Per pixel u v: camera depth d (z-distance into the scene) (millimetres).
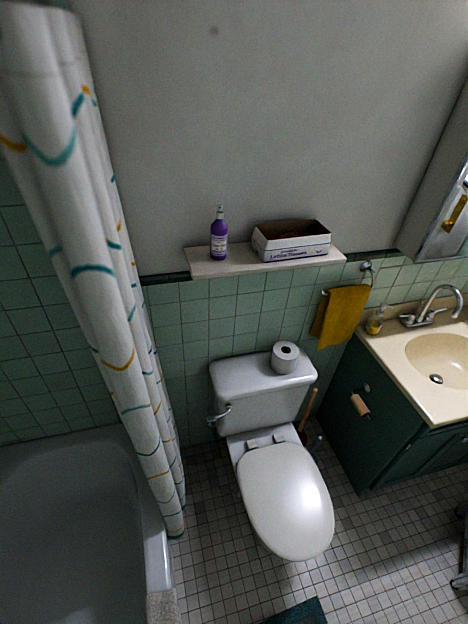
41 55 301
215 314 1267
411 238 1184
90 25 655
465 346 1521
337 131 925
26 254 921
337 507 1704
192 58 732
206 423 1808
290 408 1529
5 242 884
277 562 1516
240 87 793
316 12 734
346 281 1334
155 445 842
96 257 448
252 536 1591
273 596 1423
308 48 775
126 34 677
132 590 1365
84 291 479
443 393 1252
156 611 1072
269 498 1321
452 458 1682
